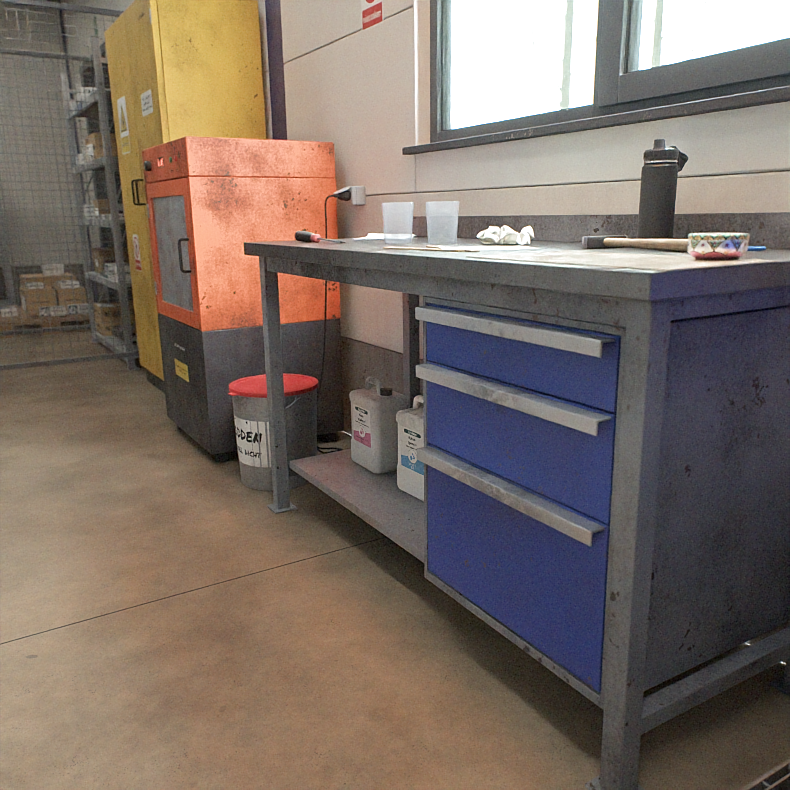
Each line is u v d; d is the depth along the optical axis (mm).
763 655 1420
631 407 1107
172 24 3293
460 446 1523
